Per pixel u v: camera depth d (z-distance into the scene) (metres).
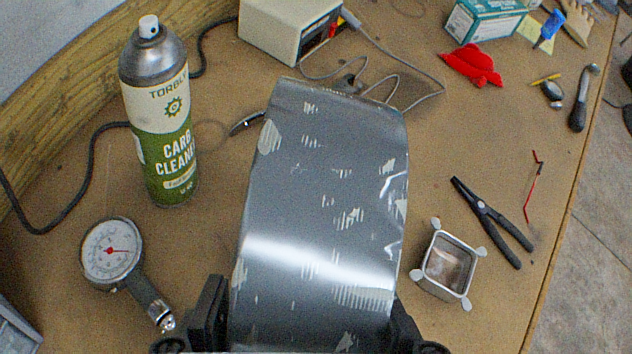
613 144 2.493
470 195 0.588
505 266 0.589
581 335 1.866
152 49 0.242
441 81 0.648
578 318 1.885
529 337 0.573
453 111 0.637
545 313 1.805
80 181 0.375
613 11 1.139
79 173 0.376
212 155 0.454
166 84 0.270
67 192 0.365
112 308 0.368
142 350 0.373
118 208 0.391
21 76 0.251
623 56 3.149
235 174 0.461
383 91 0.589
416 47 0.651
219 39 0.498
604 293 2.014
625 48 3.256
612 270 2.093
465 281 0.520
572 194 0.703
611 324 1.977
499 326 0.557
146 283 0.369
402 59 0.627
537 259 0.619
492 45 0.747
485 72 0.669
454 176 0.583
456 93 0.654
